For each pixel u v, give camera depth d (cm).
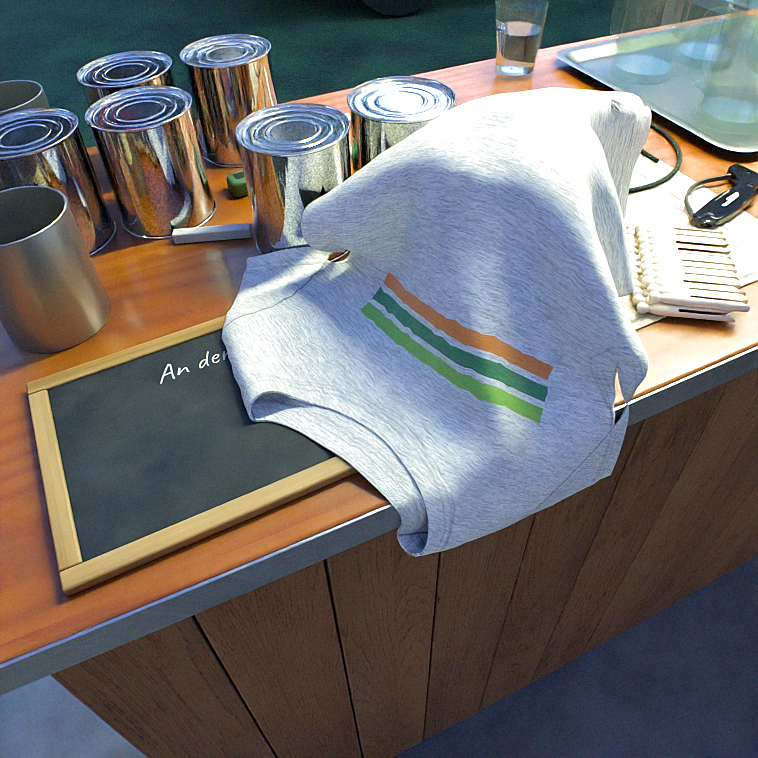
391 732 102.0
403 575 64.1
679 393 51.7
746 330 54.1
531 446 45.8
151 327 56.5
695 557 113.6
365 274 57.6
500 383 43.7
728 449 82.4
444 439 45.2
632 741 116.3
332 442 45.8
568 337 45.3
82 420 48.4
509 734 118.0
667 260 57.6
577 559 84.8
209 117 72.2
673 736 116.6
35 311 51.3
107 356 52.8
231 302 58.6
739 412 75.4
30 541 42.0
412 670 85.4
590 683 123.9
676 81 90.6
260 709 71.5
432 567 65.8
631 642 129.1
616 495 75.3
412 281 49.2
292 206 57.0
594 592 98.9
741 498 101.3
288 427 47.4
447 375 45.6
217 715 67.6
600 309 43.0
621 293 48.6
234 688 65.5
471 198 42.2
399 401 48.1
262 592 54.2
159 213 64.1
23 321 51.9
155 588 39.5
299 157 53.7
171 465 45.2
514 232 42.5
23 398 51.0
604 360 45.1
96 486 44.1
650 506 83.5
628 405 48.6
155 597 39.1
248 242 65.1
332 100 88.6
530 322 45.1
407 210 48.1
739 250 61.7
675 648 127.9
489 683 108.4
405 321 50.7
